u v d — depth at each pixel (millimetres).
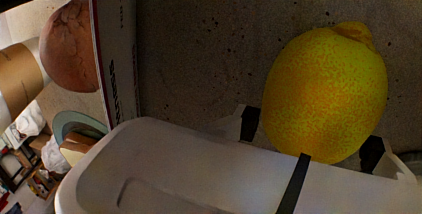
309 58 105
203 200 79
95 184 76
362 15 129
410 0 110
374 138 124
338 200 78
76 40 128
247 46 165
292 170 91
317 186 84
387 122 167
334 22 137
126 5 137
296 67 109
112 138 98
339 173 90
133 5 158
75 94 254
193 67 188
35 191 2729
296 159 98
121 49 140
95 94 243
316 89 101
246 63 174
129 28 156
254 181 87
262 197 80
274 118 124
